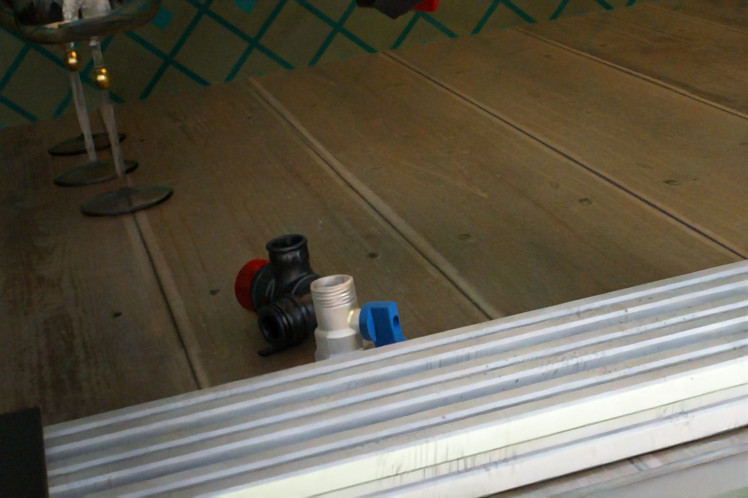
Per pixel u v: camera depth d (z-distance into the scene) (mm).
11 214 1187
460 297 871
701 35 1531
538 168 1118
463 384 666
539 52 1546
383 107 1386
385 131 1293
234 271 969
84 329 897
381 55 1644
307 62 1640
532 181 1086
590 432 646
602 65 1446
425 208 1053
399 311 861
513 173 1113
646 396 645
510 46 1598
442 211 1041
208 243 1037
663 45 1504
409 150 1218
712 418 659
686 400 658
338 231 1026
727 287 745
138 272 993
